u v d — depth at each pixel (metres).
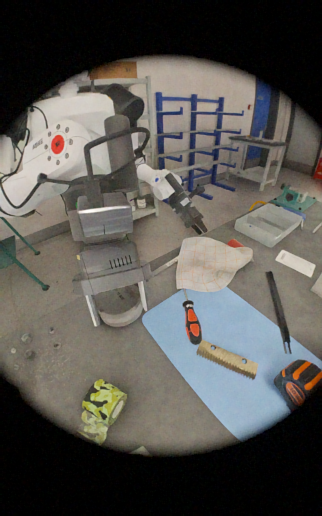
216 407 0.270
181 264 0.536
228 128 3.010
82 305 0.441
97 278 0.248
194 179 3.196
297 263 0.525
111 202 0.145
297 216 0.687
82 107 0.445
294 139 4.012
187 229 2.239
